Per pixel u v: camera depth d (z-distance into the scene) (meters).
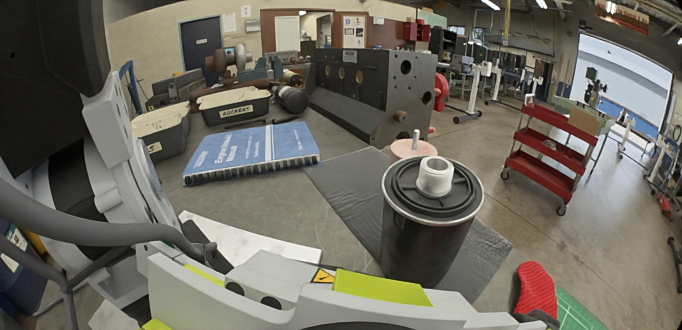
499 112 4.058
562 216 1.250
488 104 4.462
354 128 0.613
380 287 0.056
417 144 0.278
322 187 0.351
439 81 0.855
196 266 0.068
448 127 2.990
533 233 1.168
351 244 0.253
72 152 0.051
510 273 0.190
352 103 0.658
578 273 0.767
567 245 0.990
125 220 0.068
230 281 0.055
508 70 3.988
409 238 0.142
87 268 0.051
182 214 0.270
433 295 0.075
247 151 0.428
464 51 6.366
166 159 0.444
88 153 0.056
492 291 0.177
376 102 0.567
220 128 0.611
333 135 0.538
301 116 0.675
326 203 0.320
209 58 0.735
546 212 1.328
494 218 1.359
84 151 0.055
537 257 0.987
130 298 0.085
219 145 0.460
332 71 0.730
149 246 0.066
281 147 0.441
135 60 3.035
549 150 1.282
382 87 0.527
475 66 2.900
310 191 0.345
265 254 0.081
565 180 1.398
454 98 4.854
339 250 0.245
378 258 0.232
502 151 2.332
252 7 3.862
